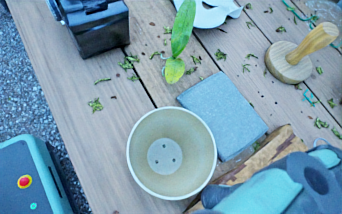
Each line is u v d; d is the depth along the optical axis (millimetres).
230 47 371
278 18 426
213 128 288
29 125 1056
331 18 455
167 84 320
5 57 1178
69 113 276
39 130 1055
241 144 287
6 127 1030
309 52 321
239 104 310
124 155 267
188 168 252
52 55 306
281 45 370
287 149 287
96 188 247
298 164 52
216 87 318
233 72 350
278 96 346
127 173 259
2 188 715
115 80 307
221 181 257
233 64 357
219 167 283
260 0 439
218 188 97
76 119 275
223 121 294
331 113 353
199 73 338
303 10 450
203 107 297
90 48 287
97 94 294
